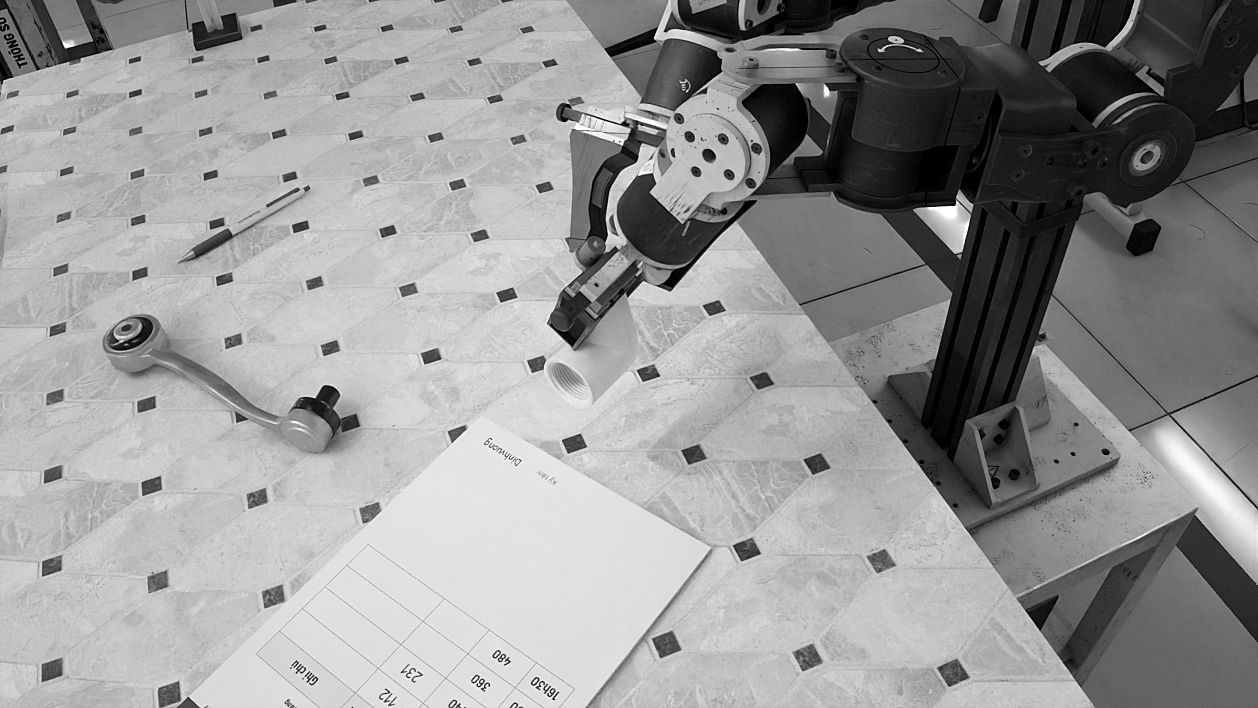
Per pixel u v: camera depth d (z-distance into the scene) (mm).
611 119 661
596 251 562
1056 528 948
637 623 632
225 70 1163
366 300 865
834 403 756
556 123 1039
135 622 653
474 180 977
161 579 676
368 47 1178
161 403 792
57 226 969
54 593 671
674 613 641
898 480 704
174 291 888
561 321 534
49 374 823
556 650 621
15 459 758
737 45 518
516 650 623
